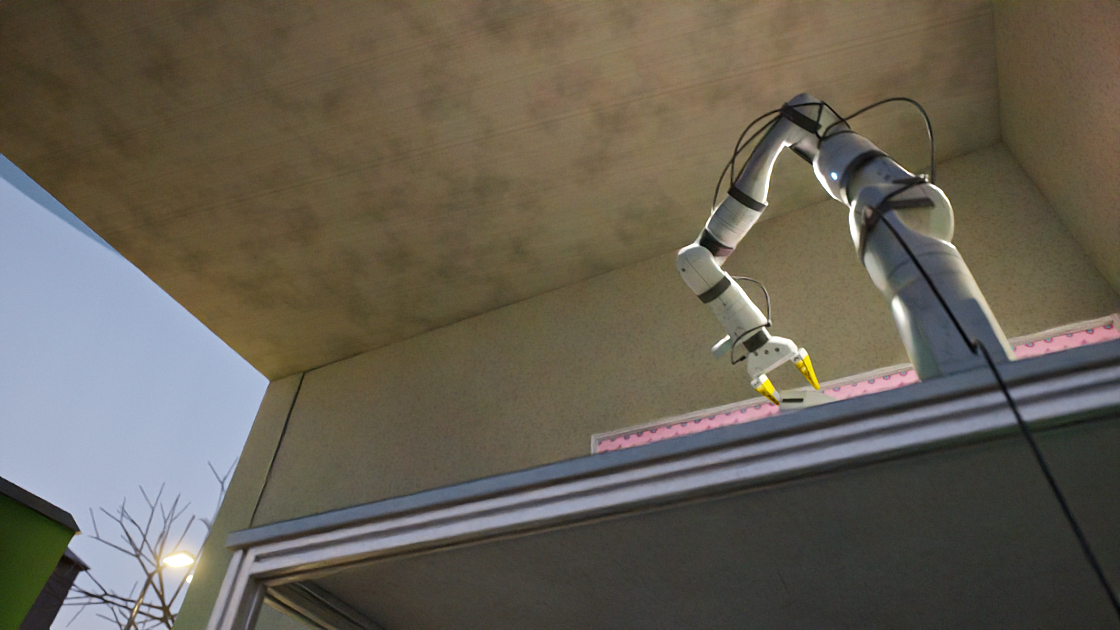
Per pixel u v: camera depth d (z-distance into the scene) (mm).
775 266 2894
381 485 3062
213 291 3504
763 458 720
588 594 994
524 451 2835
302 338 3730
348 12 2513
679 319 2936
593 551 903
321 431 3494
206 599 3059
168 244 3296
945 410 666
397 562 853
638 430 2374
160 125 2853
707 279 1348
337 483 3194
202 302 3561
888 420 682
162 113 2814
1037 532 844
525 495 798
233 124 2842
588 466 777
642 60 2613
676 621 1053
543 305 3380
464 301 3508
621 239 3209
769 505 814
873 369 2392
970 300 735
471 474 2878
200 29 2569
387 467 3120
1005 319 2298
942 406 670
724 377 2643
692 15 2491
